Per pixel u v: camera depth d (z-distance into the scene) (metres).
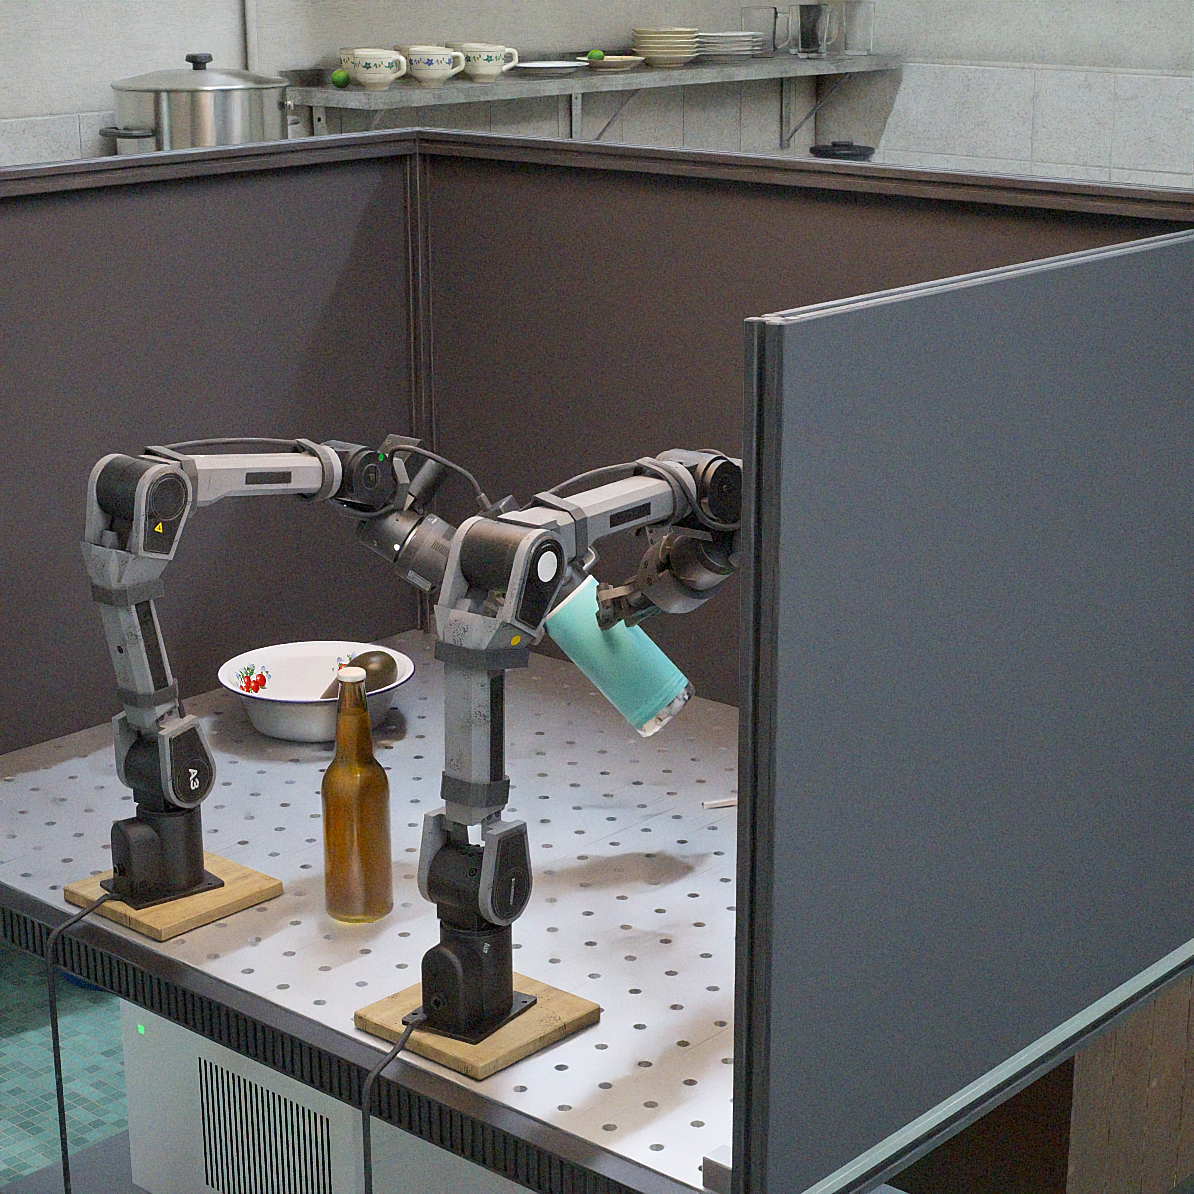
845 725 1.748
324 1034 2.097
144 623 2.258
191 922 2.302
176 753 2.294
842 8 5.462
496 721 2.018
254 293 2.949
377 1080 2.031
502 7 4.770
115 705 2.905
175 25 4.193
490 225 3.054
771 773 1.695
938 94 5.327
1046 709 1.973
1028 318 1.836
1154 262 1.970
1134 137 5.013
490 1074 2.014
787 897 1.733
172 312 2.858
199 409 2.917
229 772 2.731
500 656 1.995
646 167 2.821
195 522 2.946
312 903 2.368
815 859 1.752
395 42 4.579
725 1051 2.057
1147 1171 3.098
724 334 2.835
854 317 1.660
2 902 2.379
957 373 1.774
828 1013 1.805
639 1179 1.854
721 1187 1.822
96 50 4.082
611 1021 2.114
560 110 4.941
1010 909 1.991
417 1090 1.996
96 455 2.812
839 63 5.178
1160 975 2.251
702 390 2.877
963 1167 3.047
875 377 1.693
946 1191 3.076
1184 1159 3.175
